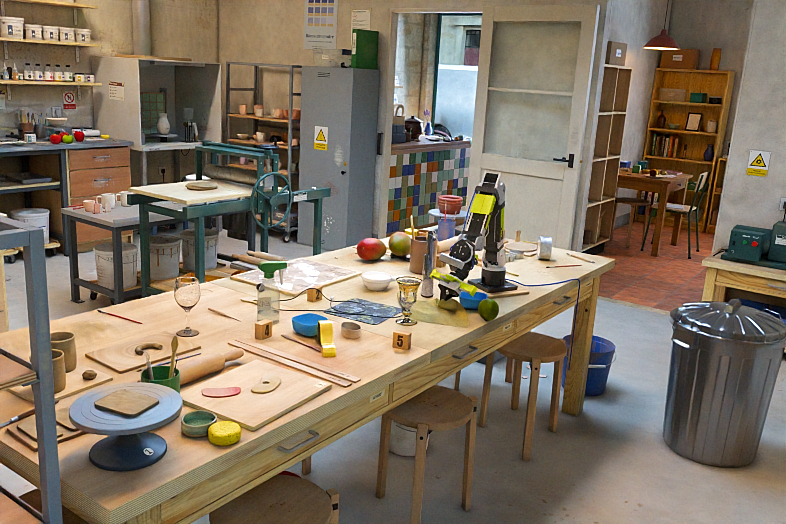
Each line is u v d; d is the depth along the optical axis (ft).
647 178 22.746
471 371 13.258
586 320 11.306
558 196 17.846
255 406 5.684
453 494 9.321
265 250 17.104
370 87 20.626
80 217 14.977
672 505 9.351
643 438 11.091
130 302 8.065
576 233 18.208
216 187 14.249
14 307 15.244
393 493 9.269
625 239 25.437
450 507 9.037
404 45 33.051
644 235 24.750
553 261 10.971
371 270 9.907
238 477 5.429
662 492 9.639
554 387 10.968
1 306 10.497
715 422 10.188
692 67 26.690
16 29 18.465
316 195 15.701
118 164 19.964
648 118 27.881
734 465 10.343
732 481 10.011
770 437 11.358
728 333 9.824
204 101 22.718
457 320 8.051
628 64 24.952
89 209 15.130
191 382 6.138
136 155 22.799
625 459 10.436
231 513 6.137
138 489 4.570
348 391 6.135
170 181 24.034
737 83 26.678
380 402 6.840
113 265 14.684
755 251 14.608
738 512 9.280
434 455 10.251
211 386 5.992
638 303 17.998
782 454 10.842
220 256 18.308
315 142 21.110
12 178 18.538
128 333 7.152
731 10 26.386
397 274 9.782
